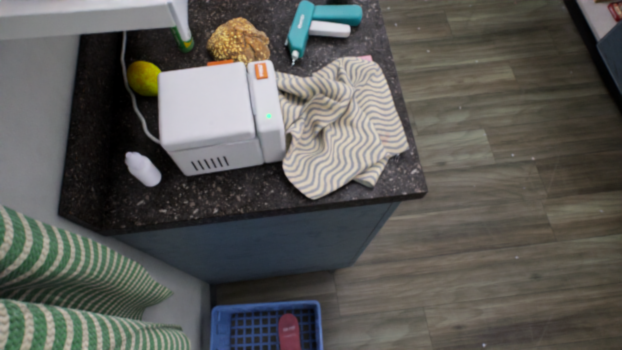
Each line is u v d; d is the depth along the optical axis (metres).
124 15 0.248
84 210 0.548
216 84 0.551
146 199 0.614
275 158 0.618
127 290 0.557
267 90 0.552
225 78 0.555
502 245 1.500
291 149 0.618
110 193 0.618
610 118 1.725
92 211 0.569
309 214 0.672
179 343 0.552
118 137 0.657
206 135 0.520
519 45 1.882
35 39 0.512
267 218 0.663
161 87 0.548
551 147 1.667
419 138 1.680
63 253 0.348
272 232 0.758
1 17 0.240
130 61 0.719
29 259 0.305
